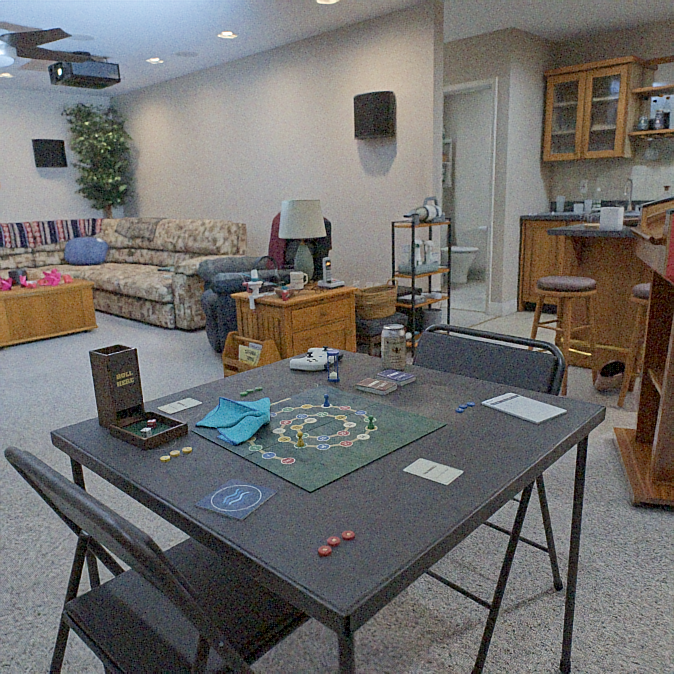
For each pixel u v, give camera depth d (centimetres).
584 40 524.3
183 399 140.9
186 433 120.1
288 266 404.6
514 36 484.8
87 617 105.0
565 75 510.9
